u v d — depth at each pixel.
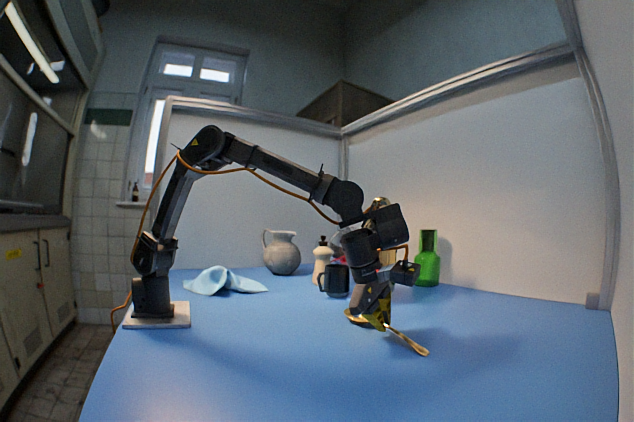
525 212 0.572
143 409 0.166
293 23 2.403
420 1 1.704
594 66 0.283
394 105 0.998
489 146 0.675
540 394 0.174
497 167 0.654
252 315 0.525
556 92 0.455
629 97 0.136
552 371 0.207
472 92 0.713
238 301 0.613
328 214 1.319
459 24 1.415
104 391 0.163
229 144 0.428
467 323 0.451
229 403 0.222
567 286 0.435
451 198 0.806
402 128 1.011
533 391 0.185
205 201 0.986
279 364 0.330
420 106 0.922
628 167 0.210
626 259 0.225
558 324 0.336
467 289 0.706
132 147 1.680
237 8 2.024
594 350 0.199
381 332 0.453
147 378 0.225
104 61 1.339
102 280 1.391
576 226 0.431
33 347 0.497
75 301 1.170
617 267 0.293
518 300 0.532
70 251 1.238
